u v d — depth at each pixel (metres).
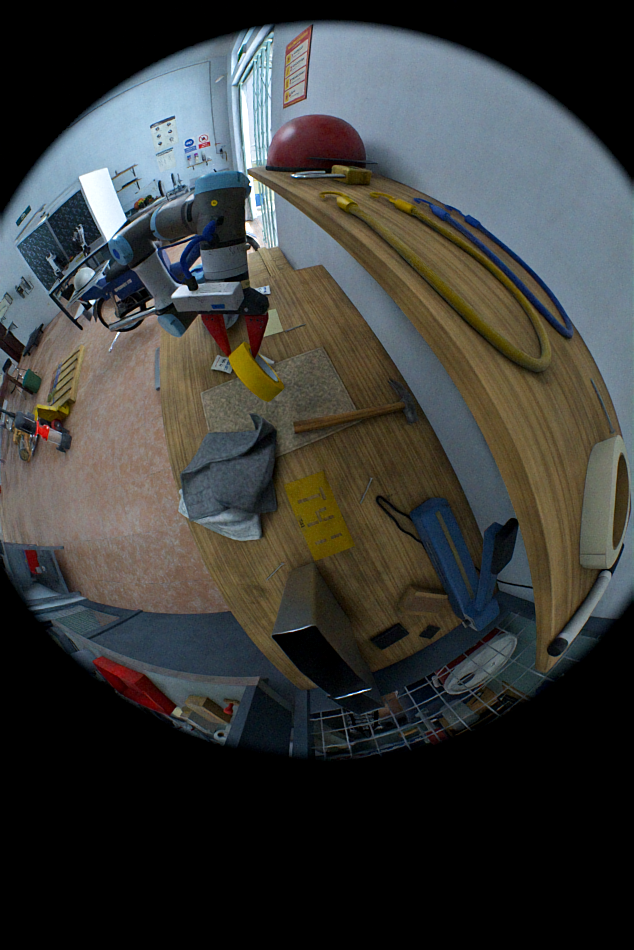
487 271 0.127
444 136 0.126
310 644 0.184
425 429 0.527
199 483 0.399
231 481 0.385
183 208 0.151
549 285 0.147
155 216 0.159
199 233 0.175
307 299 0.689
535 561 0.051
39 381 1.118
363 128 0.220
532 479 0.061
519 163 0.074
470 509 0.437
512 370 0.084
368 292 0.582
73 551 0.535
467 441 0.413
